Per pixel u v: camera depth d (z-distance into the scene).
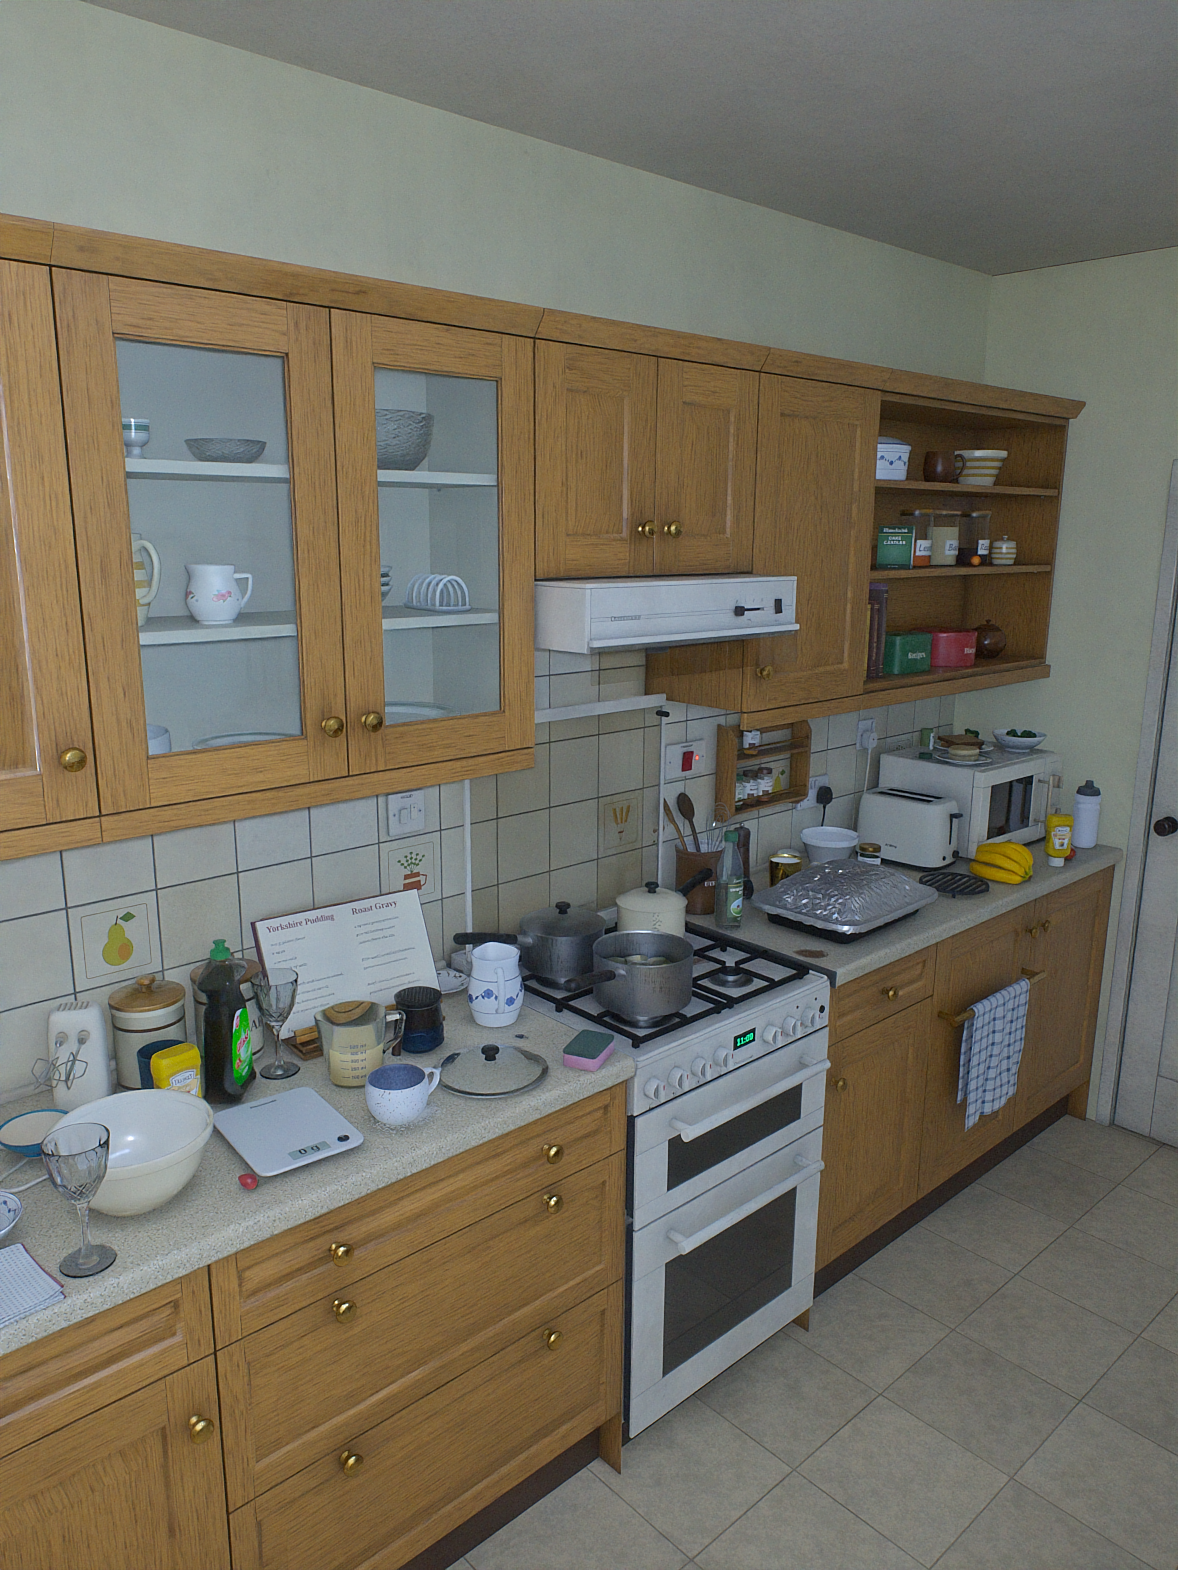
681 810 2.894
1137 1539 2.141
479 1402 1.968
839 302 3.024
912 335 3.271
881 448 2.851
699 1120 2.225
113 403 1.524
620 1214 2.136
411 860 2.372
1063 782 3.449
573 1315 2.094
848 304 3.051
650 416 2.190
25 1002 1.888
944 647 3.253
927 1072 2.867
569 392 2.056
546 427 2.024
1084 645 3.458
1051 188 2.598
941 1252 2.985
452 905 2.468
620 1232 2.145
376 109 2.049
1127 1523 2.175
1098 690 3.447
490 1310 1.945
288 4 1.708
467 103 2.103
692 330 2.675
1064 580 3.474
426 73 1.965
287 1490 1.712
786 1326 2.704
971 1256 2.969
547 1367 2.071
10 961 1.860
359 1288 1.740
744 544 2.439
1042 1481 2.269
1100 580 3.395
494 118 2.179
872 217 2.853
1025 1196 3.238
